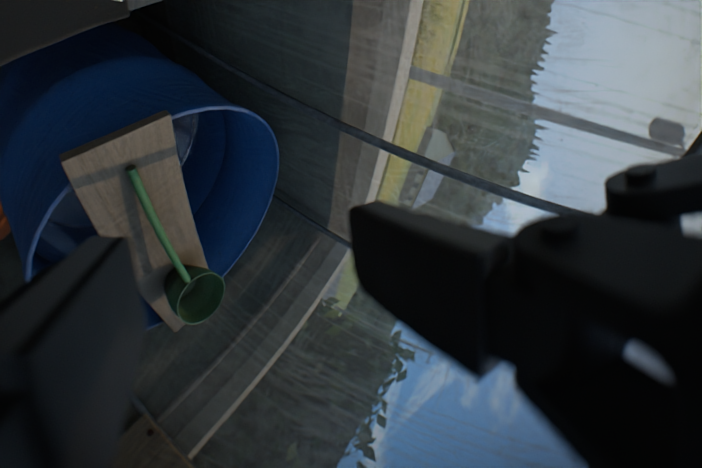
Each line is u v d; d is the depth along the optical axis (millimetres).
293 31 661
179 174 354
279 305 587
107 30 604
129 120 325
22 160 252
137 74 437
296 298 607
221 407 292
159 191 325
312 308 614
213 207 679
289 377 512
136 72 442
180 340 438
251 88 840
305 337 650
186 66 1063
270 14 686
